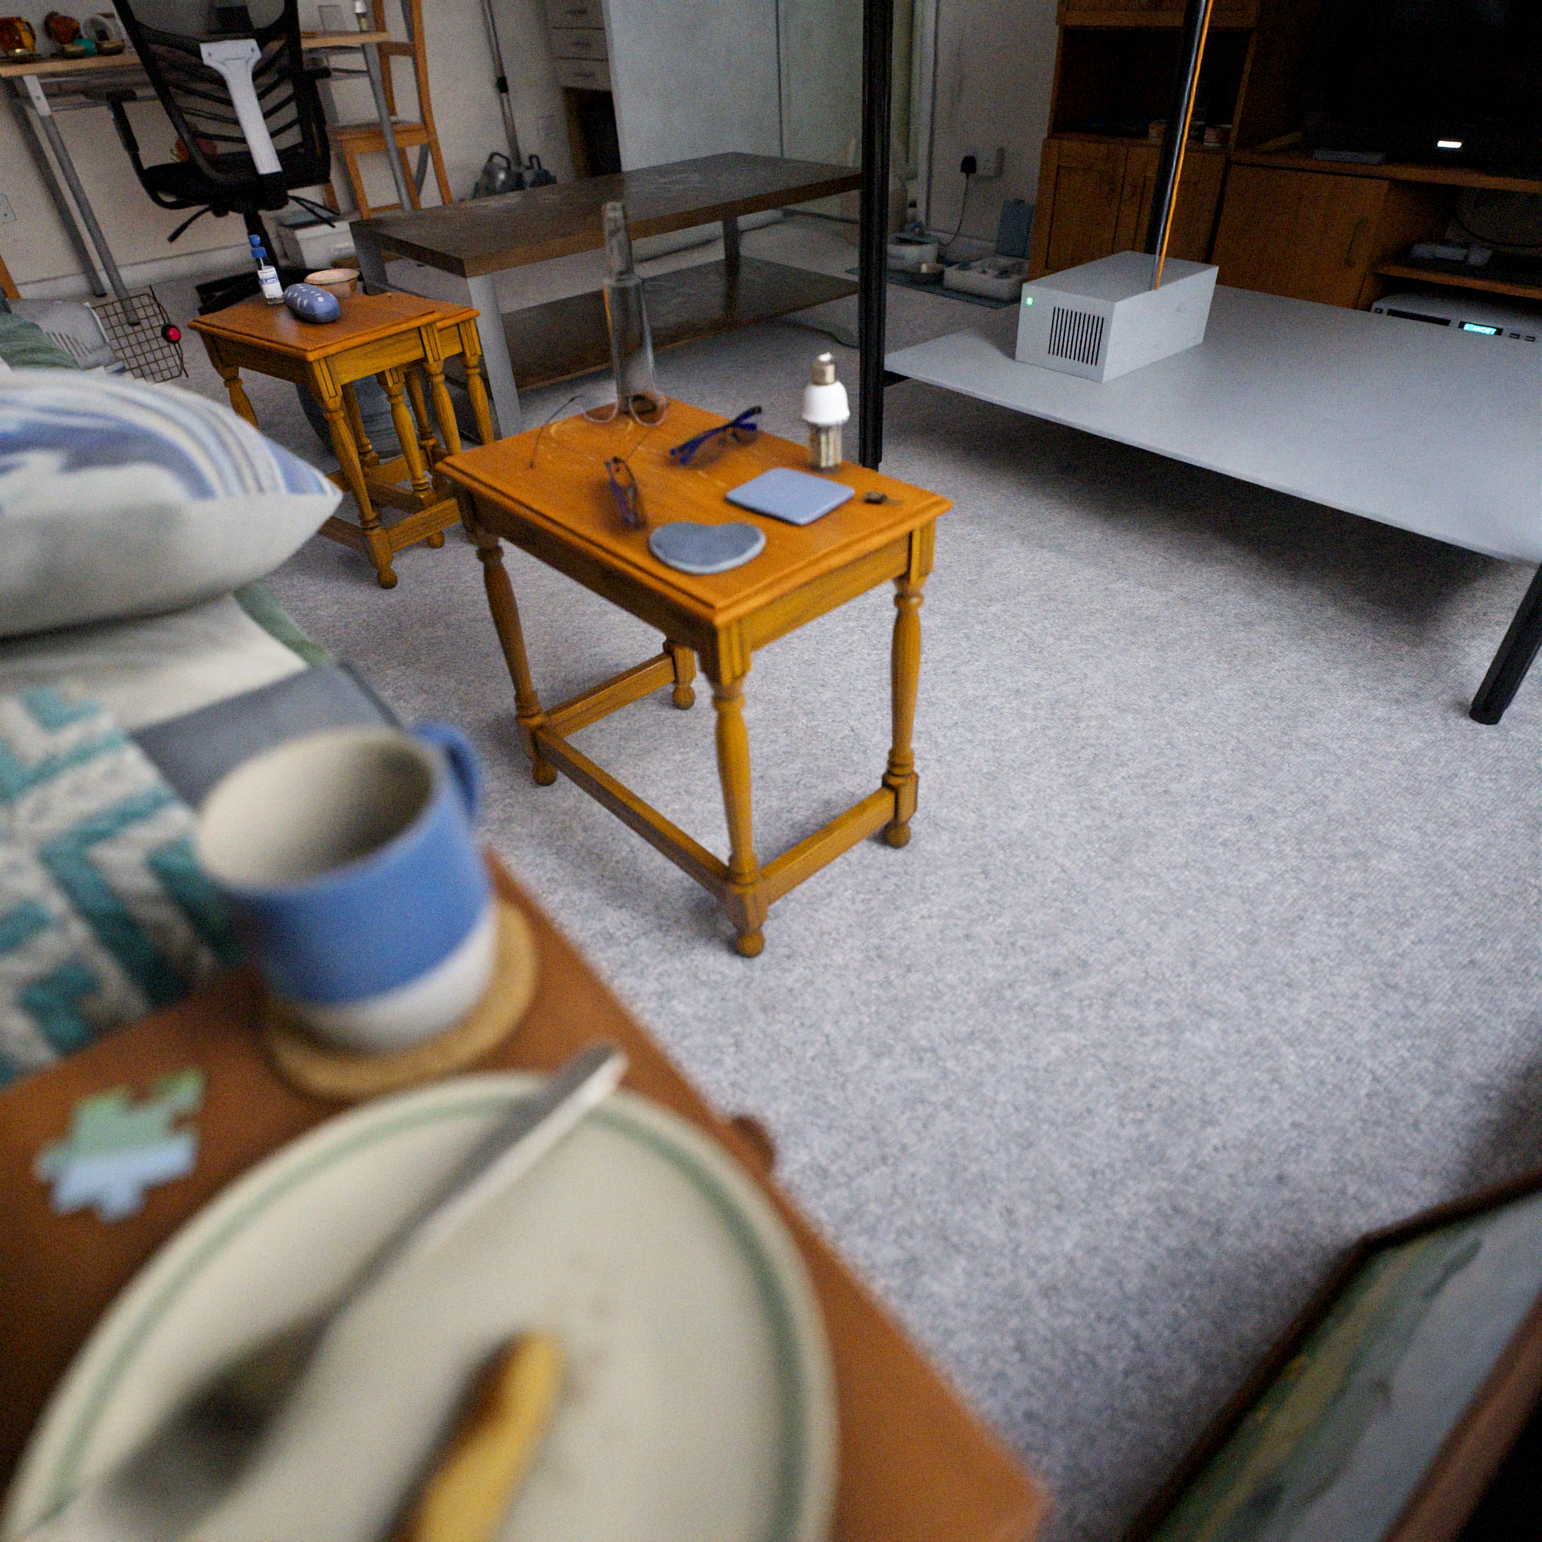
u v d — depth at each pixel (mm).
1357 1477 562
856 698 1545
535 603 1822
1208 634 1637
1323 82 2367
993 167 3330
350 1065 353
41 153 3504
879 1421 264
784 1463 244
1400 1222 823
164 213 3874
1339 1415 643
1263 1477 651
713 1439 255
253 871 350
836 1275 294
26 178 3582
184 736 524
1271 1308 838
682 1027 1086
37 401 606
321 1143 314
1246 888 1203
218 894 305
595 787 1267
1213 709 1480
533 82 4469
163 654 691
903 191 3741
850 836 1184
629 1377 270
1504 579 1726
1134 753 1410
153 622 734
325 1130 316
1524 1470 501
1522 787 1318
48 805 432
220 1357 276
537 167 4651
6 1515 257
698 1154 305
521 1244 299
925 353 2098
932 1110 995
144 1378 269
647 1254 293
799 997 1110
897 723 1155
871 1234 902
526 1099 324
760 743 1469
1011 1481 253
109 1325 273
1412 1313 688
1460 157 2083
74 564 586
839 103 4472
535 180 4261
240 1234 296
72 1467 250
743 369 2787
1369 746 1397
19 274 3694
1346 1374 686
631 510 993
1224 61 2658
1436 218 2361
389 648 1725
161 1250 309
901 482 1014
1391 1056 1017
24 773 443
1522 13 2047
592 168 4764
